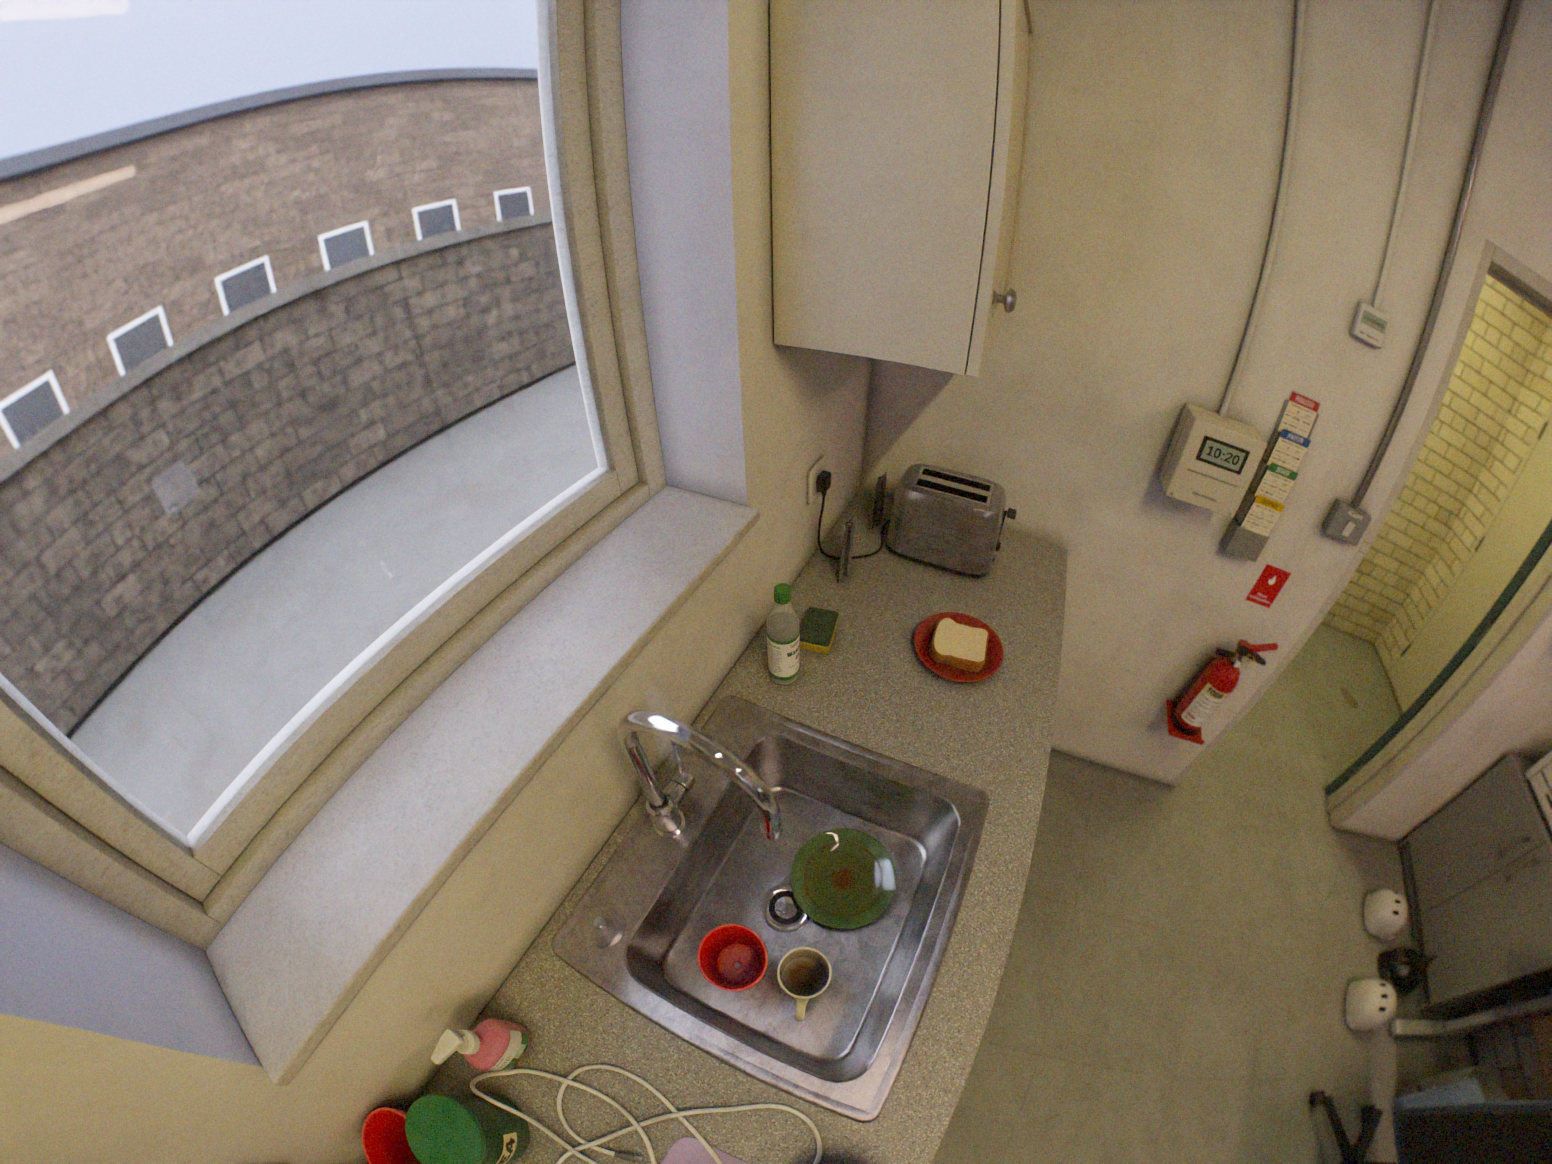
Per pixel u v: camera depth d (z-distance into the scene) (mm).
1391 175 368
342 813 404
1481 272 318
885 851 837
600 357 684
